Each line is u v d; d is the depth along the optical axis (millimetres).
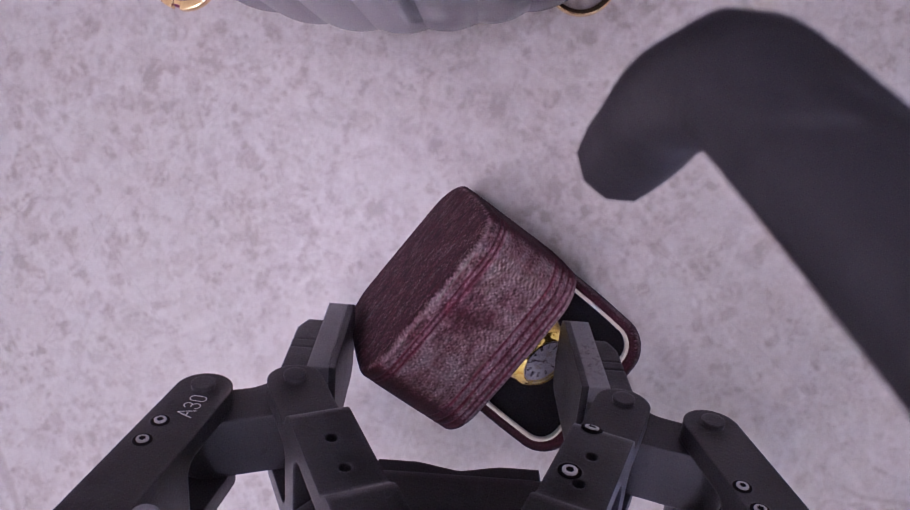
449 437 254
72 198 255
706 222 244
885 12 235
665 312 247
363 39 245
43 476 263
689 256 245
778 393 247
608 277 247
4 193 256
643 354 248
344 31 245
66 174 254
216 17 247
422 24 188
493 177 246
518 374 219
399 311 193
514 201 246
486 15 184
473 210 196
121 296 256
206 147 251
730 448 160
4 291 259
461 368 188
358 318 217
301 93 247
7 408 262
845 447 247
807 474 248
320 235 251
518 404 244
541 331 191
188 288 255
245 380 256
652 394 249
